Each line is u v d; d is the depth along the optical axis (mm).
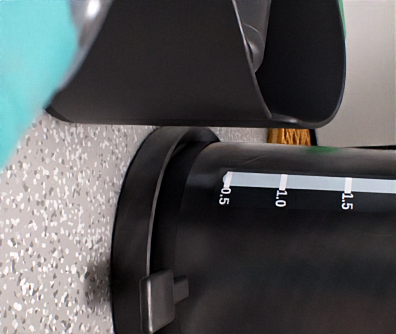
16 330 257
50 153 283
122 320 327
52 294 281
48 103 272
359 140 843
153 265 333
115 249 330
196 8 216
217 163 354
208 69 226
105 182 329
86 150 312
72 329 295
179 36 223
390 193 314
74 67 63
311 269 309
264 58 314
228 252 321
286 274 312
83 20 55
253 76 223
